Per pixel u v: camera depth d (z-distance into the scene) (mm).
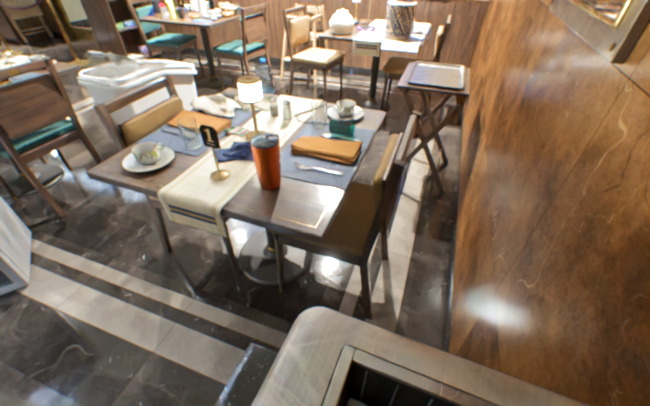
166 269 1703
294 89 3799
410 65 2149
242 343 1392
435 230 1948
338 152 1161
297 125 1387
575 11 749
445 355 232
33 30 5483
